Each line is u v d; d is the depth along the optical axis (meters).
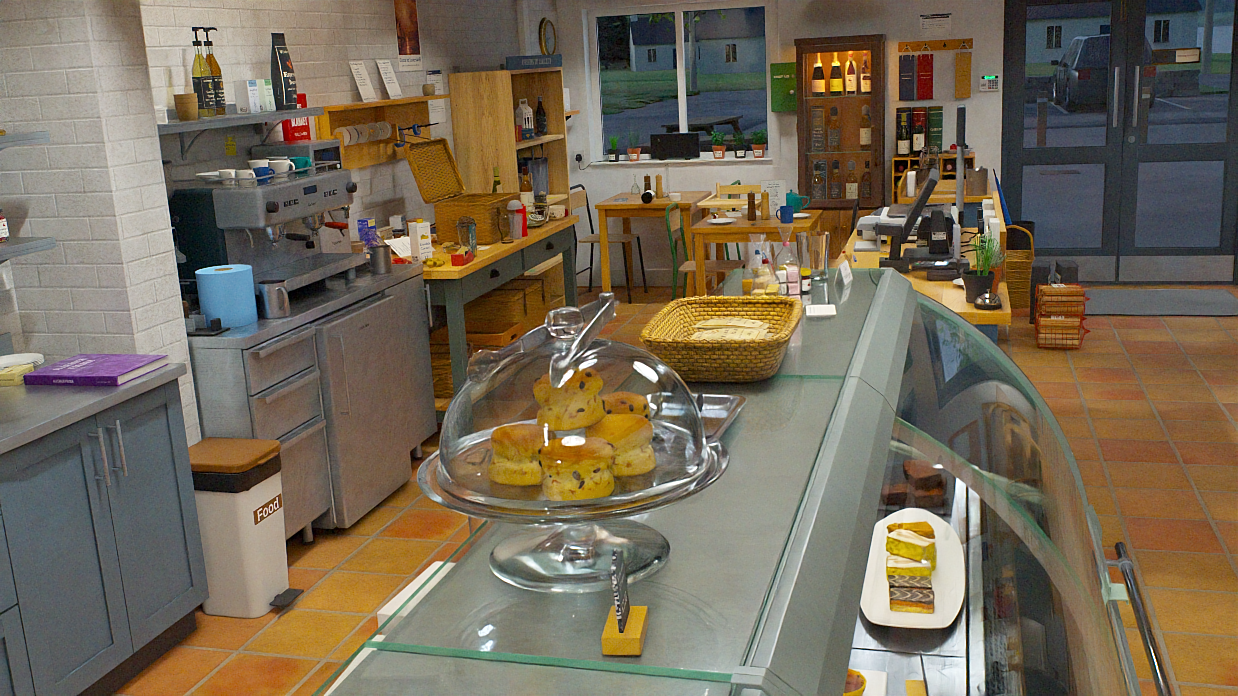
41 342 3.880
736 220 7.246
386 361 4.860
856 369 1.898
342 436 4.522
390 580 4.192
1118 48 8.055
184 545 3.748
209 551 3.918
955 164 8.426
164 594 3.657
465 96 7.066
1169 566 3.974
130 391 3.430
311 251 4.980
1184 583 3.847
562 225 6.681
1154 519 4.360
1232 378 6.036
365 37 6.093
